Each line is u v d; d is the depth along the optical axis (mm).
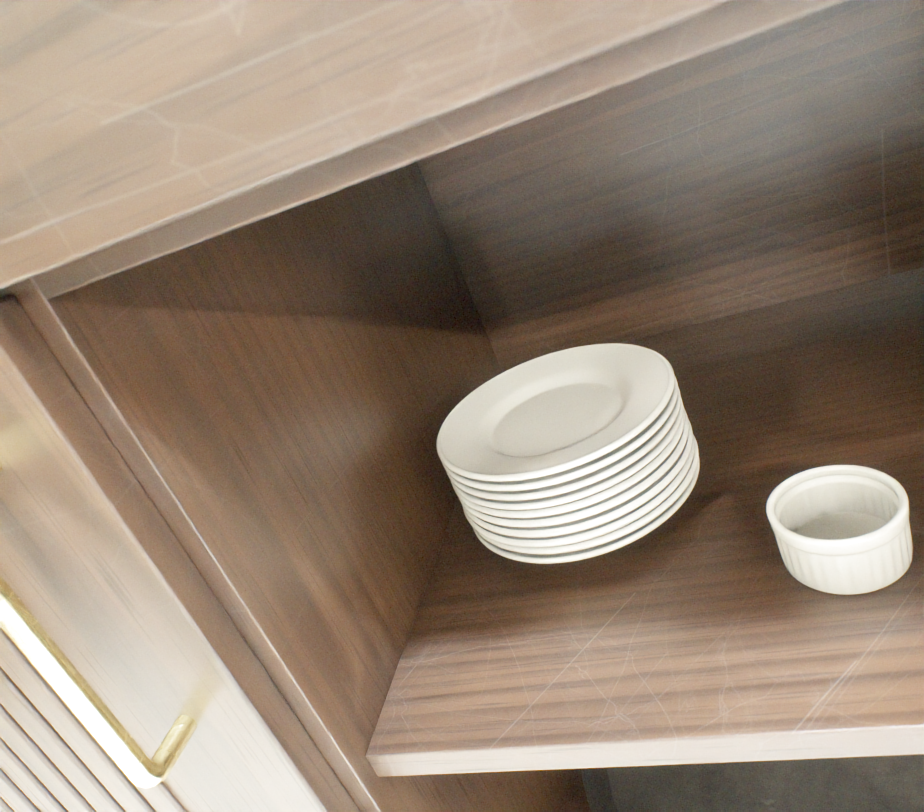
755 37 593
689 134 638
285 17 197
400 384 555
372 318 538
